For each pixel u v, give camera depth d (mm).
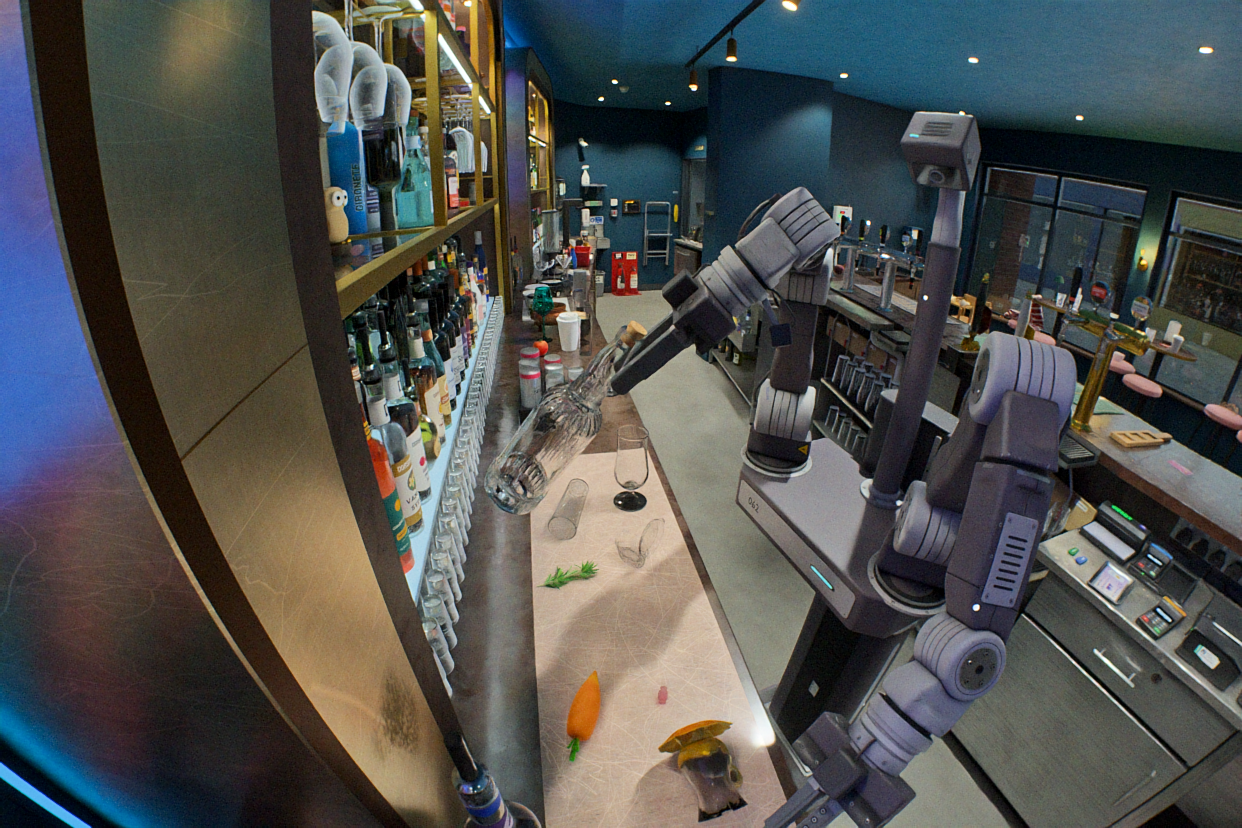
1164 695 643
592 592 869
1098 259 3335
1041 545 1044
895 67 2802
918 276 5250
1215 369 2380
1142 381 2586
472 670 710
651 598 855
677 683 692
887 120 4255
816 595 1099
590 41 3087
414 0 645
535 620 808
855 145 4299
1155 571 833
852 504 804
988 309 1729
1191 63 1146
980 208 4563
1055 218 3681
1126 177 2786
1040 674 999
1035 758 965
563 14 2563
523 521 1054
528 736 611
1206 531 760
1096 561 953
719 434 3483
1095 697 820
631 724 630
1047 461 305
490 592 865
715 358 4765
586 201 6701
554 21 2748
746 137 3835
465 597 851
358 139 872
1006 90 2604
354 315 888
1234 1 682
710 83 3775
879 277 4462
